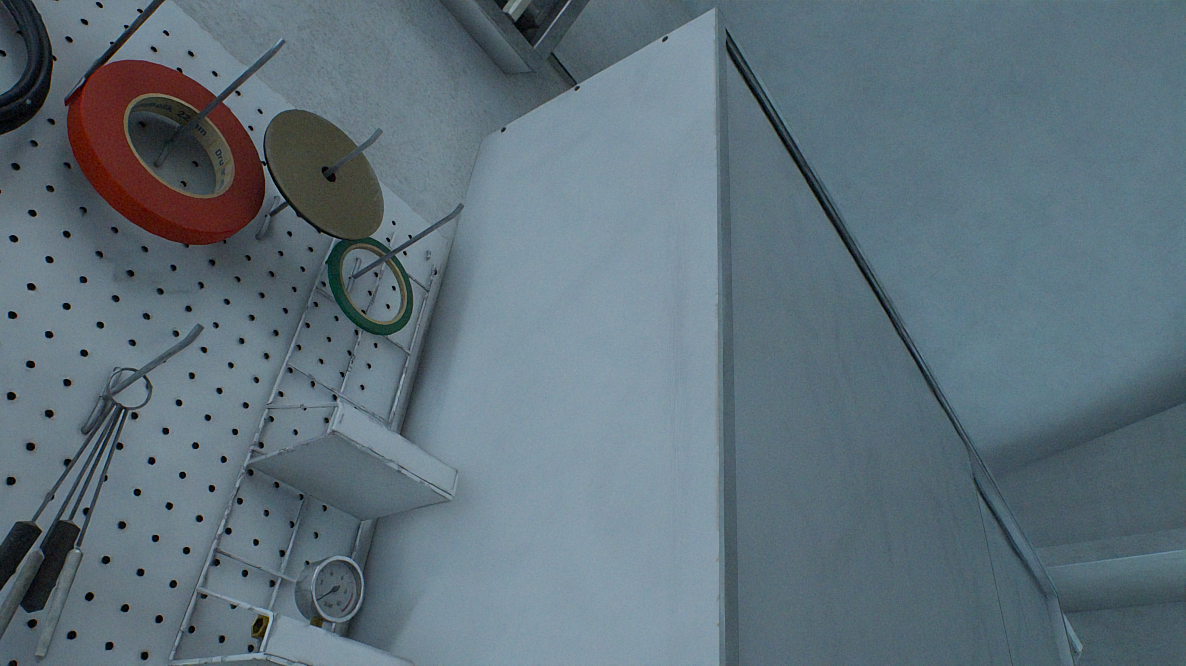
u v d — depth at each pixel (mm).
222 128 625
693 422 550
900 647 766
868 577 742
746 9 2066
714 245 639
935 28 2152
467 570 608
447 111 1001
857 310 1038
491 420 694
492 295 808
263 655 450
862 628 685
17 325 493
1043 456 3960
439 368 793
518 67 1094
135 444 536
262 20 777
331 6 870
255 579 581
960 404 3536
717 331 584
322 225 614
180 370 579
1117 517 3630
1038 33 2188
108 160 522
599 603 514
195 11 710
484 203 933
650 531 521
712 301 605
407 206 849
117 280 558
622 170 786
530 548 580
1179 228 2821
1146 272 2985
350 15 894
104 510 506
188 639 527
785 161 941
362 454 560
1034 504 3890
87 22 593
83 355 543
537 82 1227
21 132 529
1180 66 2305
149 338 566
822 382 798
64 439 498
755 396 625
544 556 567
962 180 2565
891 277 2878
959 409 3566
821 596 622
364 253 775
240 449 602
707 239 648
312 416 667
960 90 2308
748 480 564
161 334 574
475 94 1067
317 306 707
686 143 743
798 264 852
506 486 634
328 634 489
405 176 895
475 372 750
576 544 555
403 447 589
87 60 584
